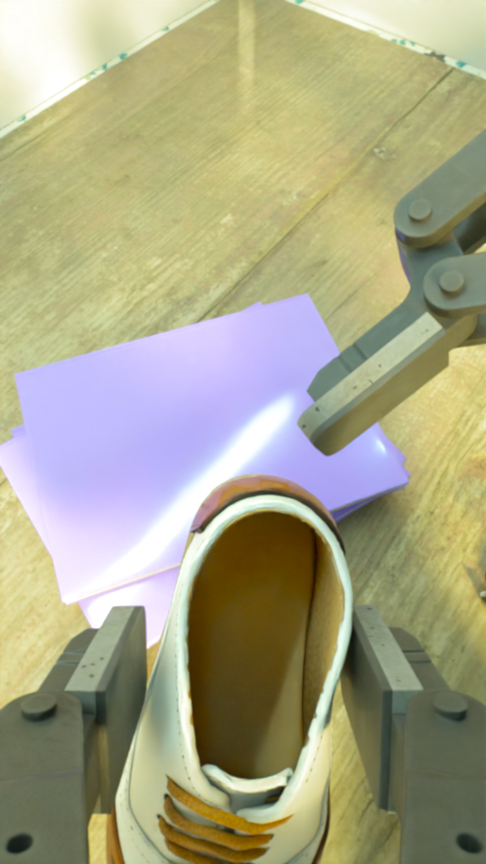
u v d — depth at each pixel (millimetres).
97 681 90
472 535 392
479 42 652
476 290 115
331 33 700
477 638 359
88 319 477
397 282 502
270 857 111
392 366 119
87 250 515
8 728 76
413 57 678
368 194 556
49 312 480
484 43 650
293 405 386
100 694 87
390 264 512
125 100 625
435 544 389
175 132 599
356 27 714
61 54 610
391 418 435
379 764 88
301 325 419
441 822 53
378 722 89
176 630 106
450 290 115
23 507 397
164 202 546
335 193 556
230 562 150
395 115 619
